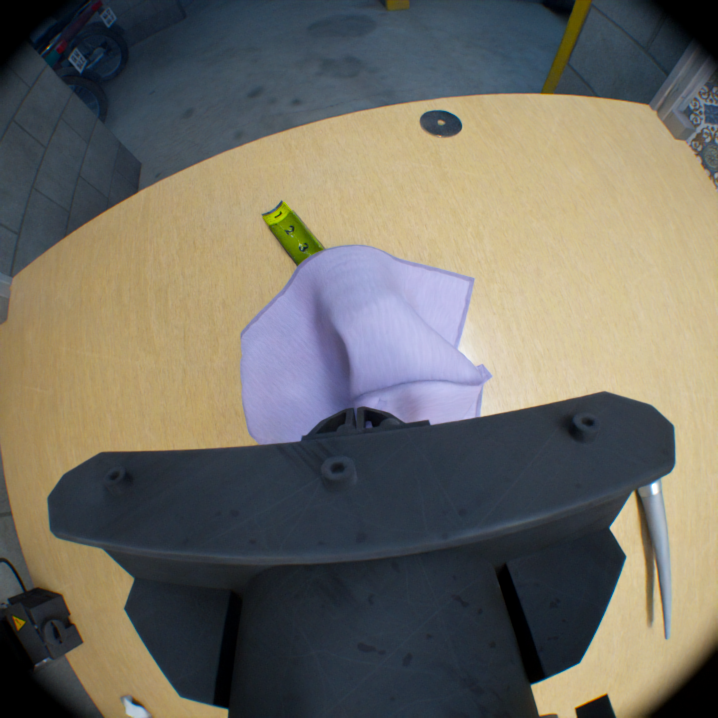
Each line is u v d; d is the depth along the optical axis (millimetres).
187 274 310
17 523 283
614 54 384
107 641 245
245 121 1310
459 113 318
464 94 1235
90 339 311
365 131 322
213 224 317
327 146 322
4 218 544
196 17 1711
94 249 334
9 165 528
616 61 392
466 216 293
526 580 50
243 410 281
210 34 1581
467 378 199
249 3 1652
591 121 306
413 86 1265
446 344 201
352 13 1461
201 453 50
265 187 319
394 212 300
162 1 1451
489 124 312
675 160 287
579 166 294
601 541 53
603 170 292
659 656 182
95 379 302
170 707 223
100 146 997
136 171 1295
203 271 308
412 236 294
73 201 858
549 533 52
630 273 269
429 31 1361
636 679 179
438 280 284
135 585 54
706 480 221
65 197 814
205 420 282
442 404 173
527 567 53
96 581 262
